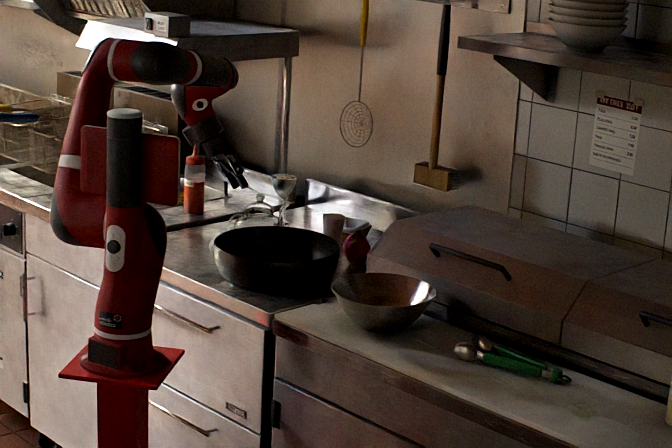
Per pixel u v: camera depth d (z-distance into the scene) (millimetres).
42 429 3961
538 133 3354
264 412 3025
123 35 3671
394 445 2686
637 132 3113
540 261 2833
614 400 2500
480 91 3477
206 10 4134
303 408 2895
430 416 2599
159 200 2811
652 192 3112
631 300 2614
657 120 3070
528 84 3235
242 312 3029
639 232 3158
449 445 2570
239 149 4302
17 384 4043
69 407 3805
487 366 2654
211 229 3623
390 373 2648
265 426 3039
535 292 2756
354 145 3881
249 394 3041
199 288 3146
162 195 2804
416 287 2924
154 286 2861
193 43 3524
